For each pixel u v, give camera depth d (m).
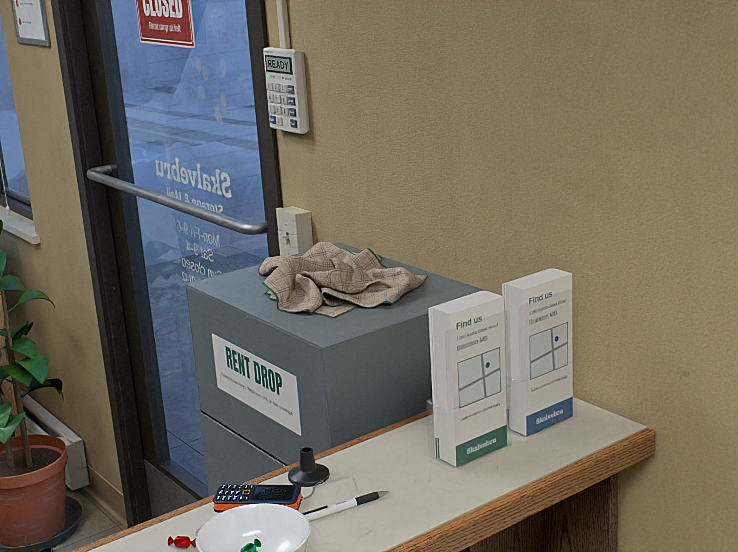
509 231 1.701
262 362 1.744
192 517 1.387
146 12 2.619
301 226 2.144
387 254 1.976
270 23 2.107
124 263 3.088
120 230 3.056
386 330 1.650
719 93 1.339
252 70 2.291
